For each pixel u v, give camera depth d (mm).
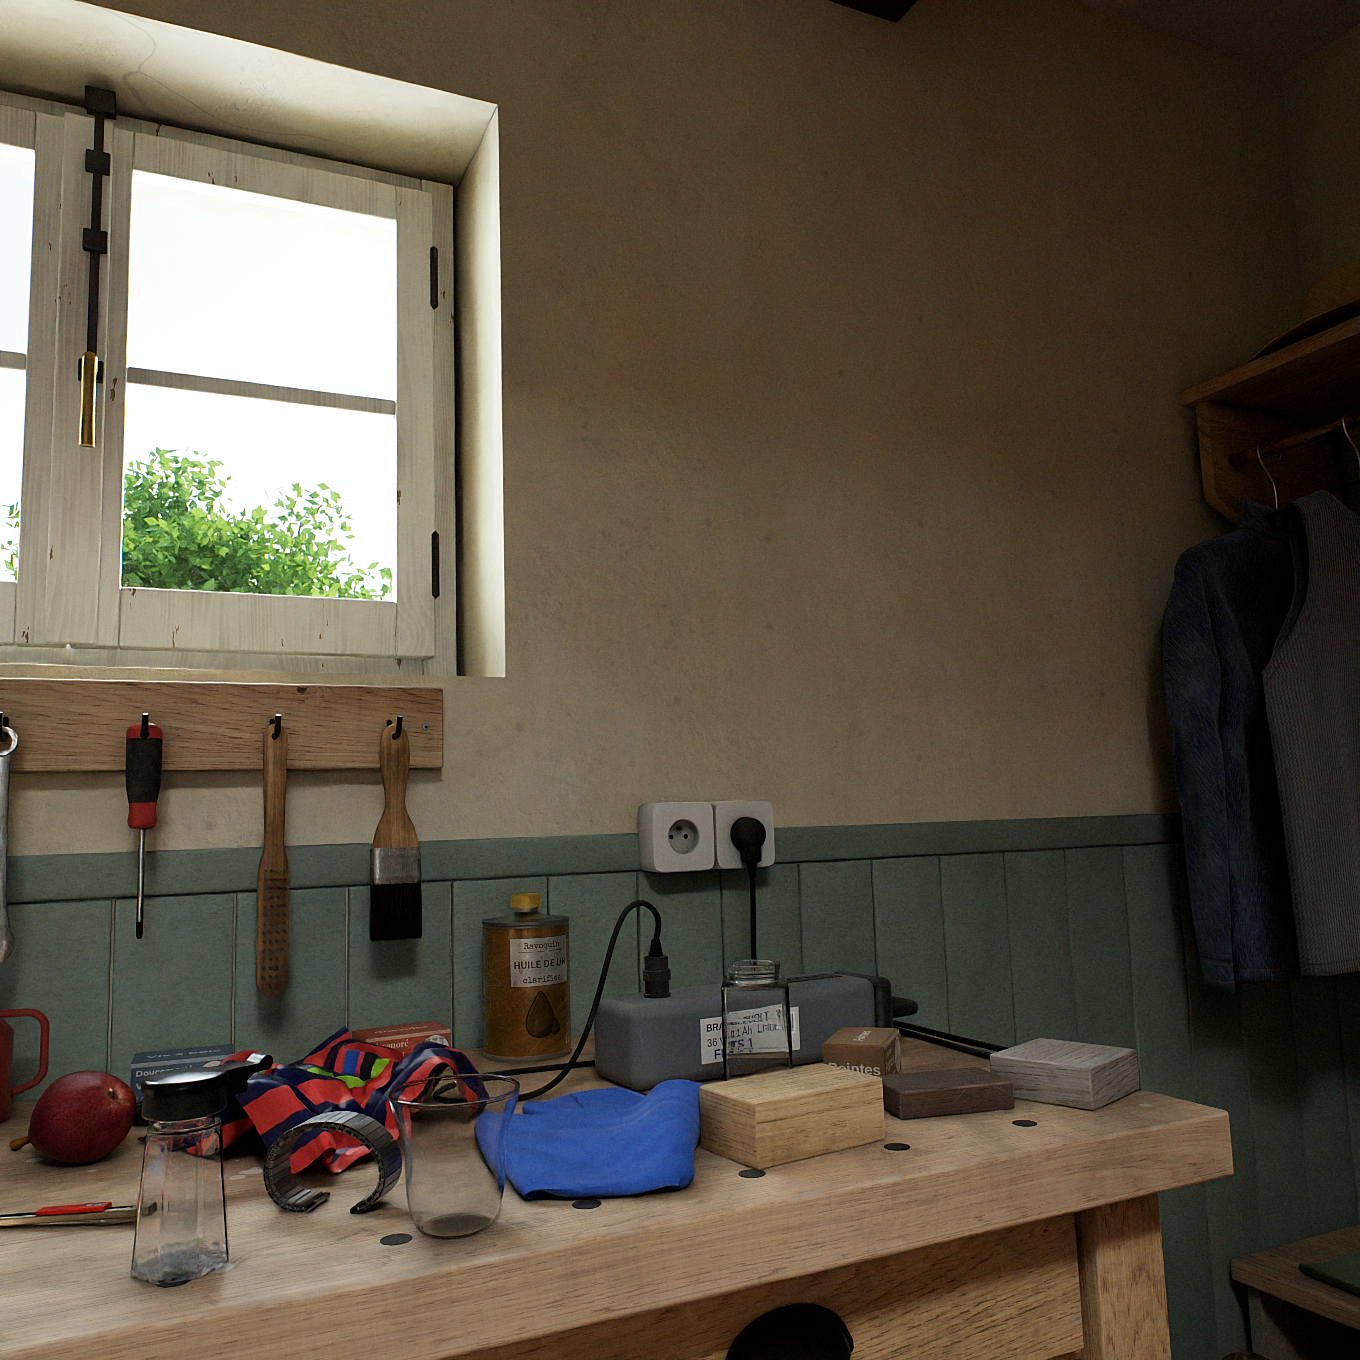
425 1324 620
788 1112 798
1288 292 2037
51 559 1262
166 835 1151
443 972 1243
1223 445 1827
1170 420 1864
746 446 1506
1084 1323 888
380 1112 854
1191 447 1878
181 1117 629
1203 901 1597
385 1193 726
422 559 1454
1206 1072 1705
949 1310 828
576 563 1379
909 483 1614
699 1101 839
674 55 1533
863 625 1549
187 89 1366
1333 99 2011
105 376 1311
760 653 1476
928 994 1509
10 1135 934
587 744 1355
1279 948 1596
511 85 1424
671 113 1520
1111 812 1701
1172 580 1816
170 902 1137
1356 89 1972
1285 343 1706
